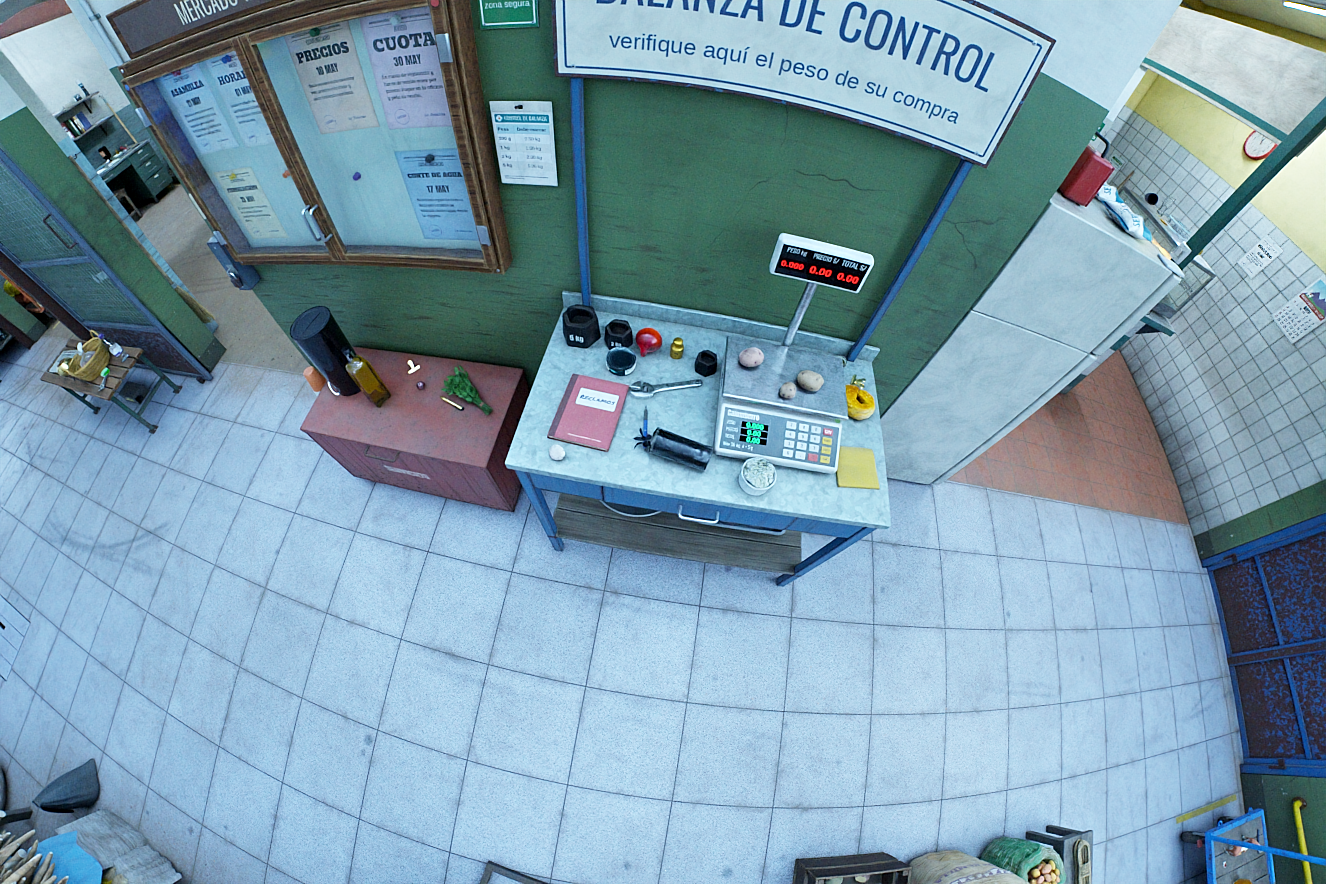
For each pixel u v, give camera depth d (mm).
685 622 1738
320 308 1316
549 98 803
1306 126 677
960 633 1756
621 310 1348
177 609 1450
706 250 1128
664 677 1624
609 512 1715
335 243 1098
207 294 2501
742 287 1220
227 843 1002
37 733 929
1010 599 1844
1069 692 1593
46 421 1797
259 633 1490
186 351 1863
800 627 1753
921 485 2134
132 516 1619
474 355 1683
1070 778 1369
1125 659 1664
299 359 2235
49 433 1756
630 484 1087
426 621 1638
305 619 1561
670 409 1203
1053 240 861
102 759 995
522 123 844
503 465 1650
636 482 1091
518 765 1405
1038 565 1942
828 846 1298
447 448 1487
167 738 1149
